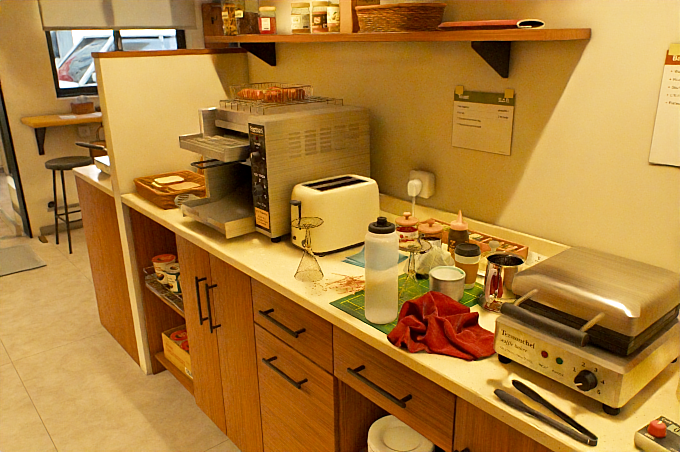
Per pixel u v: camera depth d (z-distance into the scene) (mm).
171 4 4671
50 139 4381
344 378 1369
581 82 1396
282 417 1677
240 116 1804
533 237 1585
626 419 928
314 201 1581
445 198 1824
